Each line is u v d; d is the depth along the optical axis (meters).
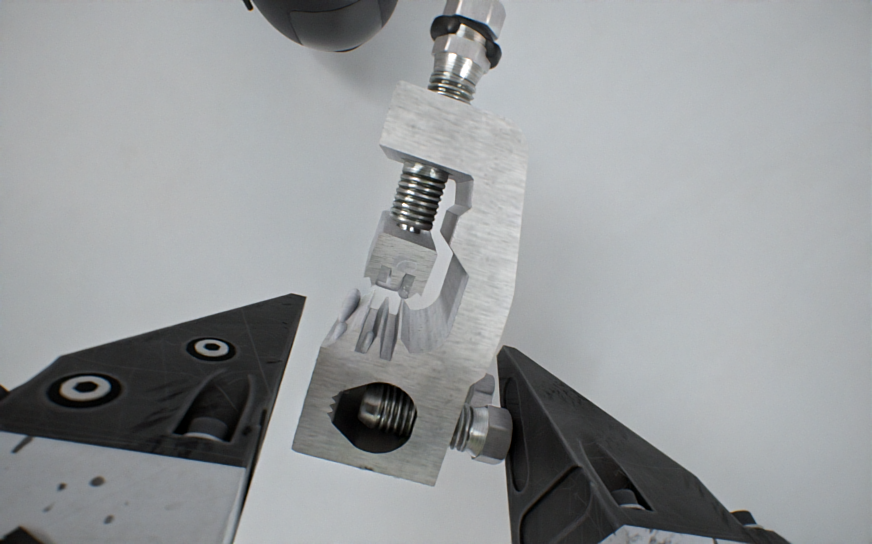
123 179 0.175
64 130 0.176
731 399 0.173
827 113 0.182
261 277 0.173
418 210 0.111
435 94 0.093
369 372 0.103
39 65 0.178
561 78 0.181
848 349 0.175
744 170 0.180
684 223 0.178
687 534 0.077
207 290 0.172
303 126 0.178
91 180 0.175
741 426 0.172
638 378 0.173
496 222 0.099
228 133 0.177
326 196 0.176
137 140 0.176
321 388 0.103
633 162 0.179
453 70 0.106
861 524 0.171
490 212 0.098
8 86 0.177
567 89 0.181
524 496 0.101
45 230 0.173
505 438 0.111
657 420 0.172
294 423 0.169
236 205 0.175
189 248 0.173
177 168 0.176
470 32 0.104
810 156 0.181
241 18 0.180
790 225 0.179
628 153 0.179
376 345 0.102
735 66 0.183
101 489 0.050
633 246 0.177
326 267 0.174
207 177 0.176
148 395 0.066
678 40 0.183
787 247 0.178
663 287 0.176
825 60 0.184
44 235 0.173
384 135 0.094
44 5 0.179
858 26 0.185
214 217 0.174
